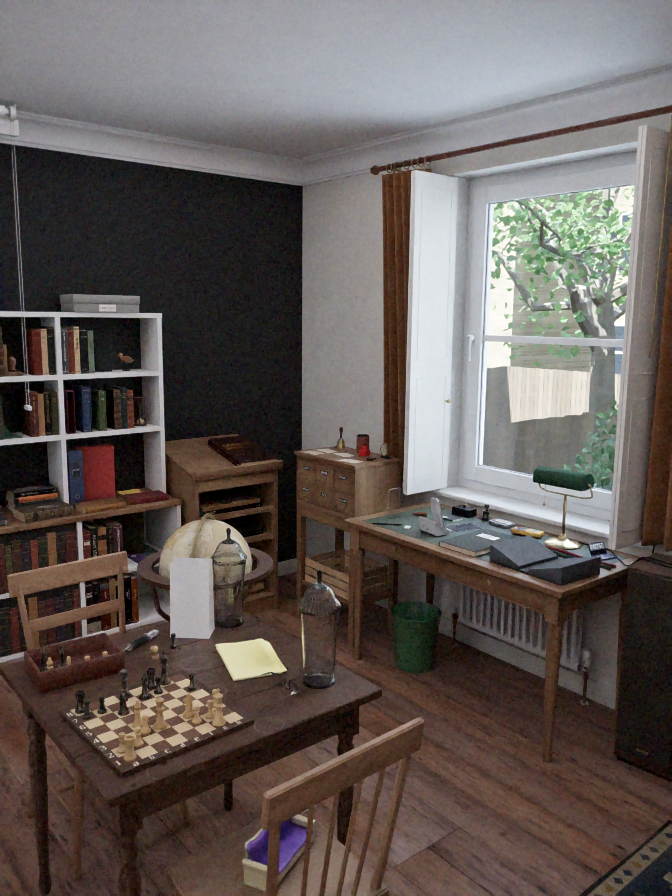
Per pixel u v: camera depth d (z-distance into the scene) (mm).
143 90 3326
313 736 2065
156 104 3546
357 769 1571
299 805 1478
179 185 4400
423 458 4101
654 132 2890
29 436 3887
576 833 2656
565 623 3558
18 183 3852
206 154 4418
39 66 3018
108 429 4152
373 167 4210
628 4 2356
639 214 2908
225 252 4649
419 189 3814
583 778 2974
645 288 3001
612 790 2901
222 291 4672
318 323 4948
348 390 4779
